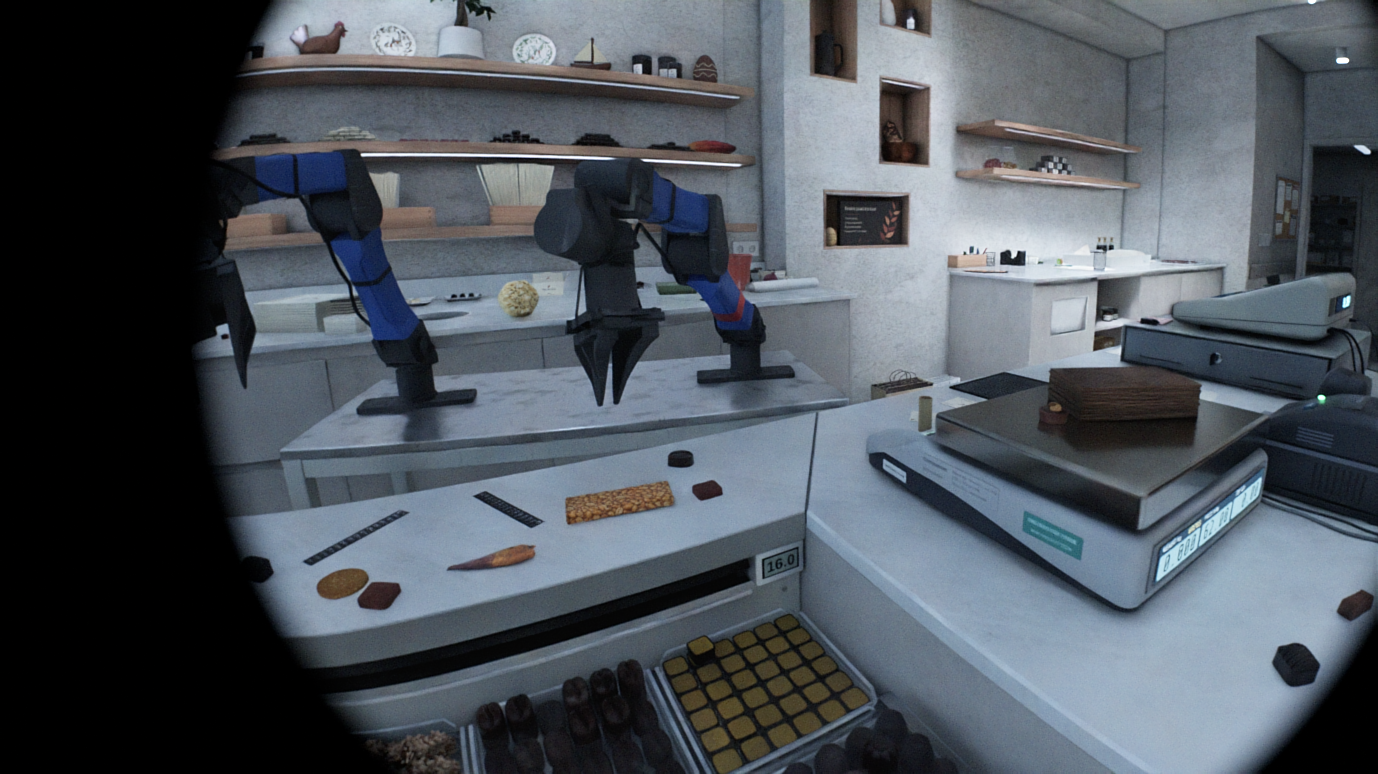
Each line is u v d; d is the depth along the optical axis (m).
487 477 1.651
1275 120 4.346
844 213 3.057
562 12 2.316
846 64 2.959
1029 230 4.398
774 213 2.887
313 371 1.361
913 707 0.480
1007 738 0.384
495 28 2.182
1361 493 0.523
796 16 2.674
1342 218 9.378
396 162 2.058
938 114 3.251
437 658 0.429
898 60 3.043
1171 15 4.229
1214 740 0.296
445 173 2.164
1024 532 0.496
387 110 2.011
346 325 1.433
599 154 2.201
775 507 0.628
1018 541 0.504
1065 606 0.448
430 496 0.628
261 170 0.546
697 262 0.845
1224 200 4.356
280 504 1.329
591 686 0.487
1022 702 0.370
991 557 0.526
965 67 3.803
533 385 1.075
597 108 2.460
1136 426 0.541
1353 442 0.532
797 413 0.970
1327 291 0.945
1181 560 0.447
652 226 2.357
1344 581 0.431
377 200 0.773
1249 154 4.144
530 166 2.160
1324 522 0.530
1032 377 1.166
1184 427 0.533
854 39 2.879
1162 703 0.336
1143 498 0.404
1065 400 0.593
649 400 0.986
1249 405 0.946
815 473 0.716
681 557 0.543
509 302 1.691
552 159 2.257
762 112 2.904
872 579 0.520
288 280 1.892
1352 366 1.006
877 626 0.520
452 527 0.563
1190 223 4.621
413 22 2.009
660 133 2.631
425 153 1.888
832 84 2.835
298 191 0.626
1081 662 0.383
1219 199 4.390
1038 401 0.628
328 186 0.683
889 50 3.001
